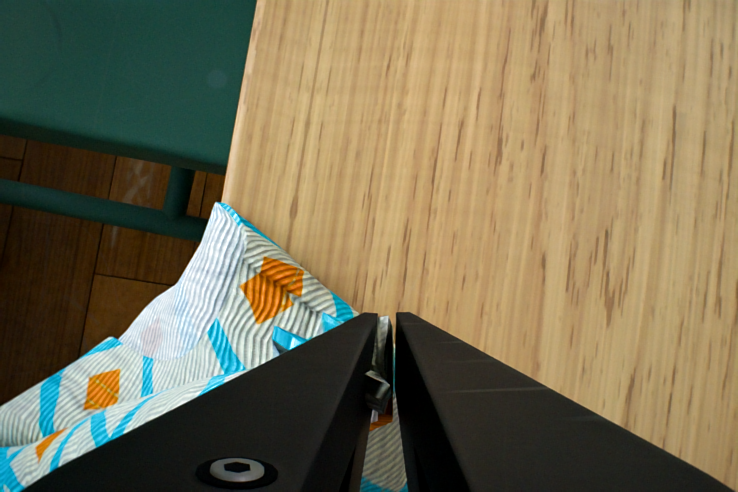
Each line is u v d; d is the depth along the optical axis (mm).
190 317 378
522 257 386
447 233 386
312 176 388
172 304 387
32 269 1133
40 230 1141
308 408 110
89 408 385
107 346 402
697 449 376
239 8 713
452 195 389
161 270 1140
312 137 390
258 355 356
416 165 390
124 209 937
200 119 698
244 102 392
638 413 378
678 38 405
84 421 332
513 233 387
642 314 384
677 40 405
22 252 1136
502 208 389
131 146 697
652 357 382
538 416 107
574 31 403
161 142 694
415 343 130
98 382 391
